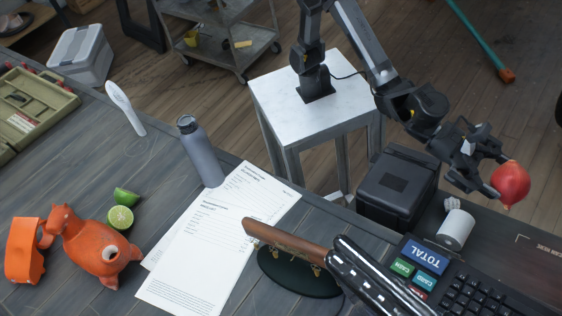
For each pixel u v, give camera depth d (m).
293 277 0.891
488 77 2.409
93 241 0.933
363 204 1.028
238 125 2.546
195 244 1.006
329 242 0.944
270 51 2.983
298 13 3.240
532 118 2.159
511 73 2.331
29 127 1.432
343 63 1.296
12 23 3.503
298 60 1.097
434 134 0.836
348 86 1.223
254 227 0.845
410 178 0.997
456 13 2.695
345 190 1.879
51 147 1.351
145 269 0.989
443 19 2.843
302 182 1.258
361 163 2.180
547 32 2.561
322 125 1.140
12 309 0.988
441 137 0.803
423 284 0.814
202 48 2.898
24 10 3.724
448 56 2.590
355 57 2.757
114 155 1.270
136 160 1.237
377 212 1.014
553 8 2.698
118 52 3.372
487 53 2.463
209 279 0.940
